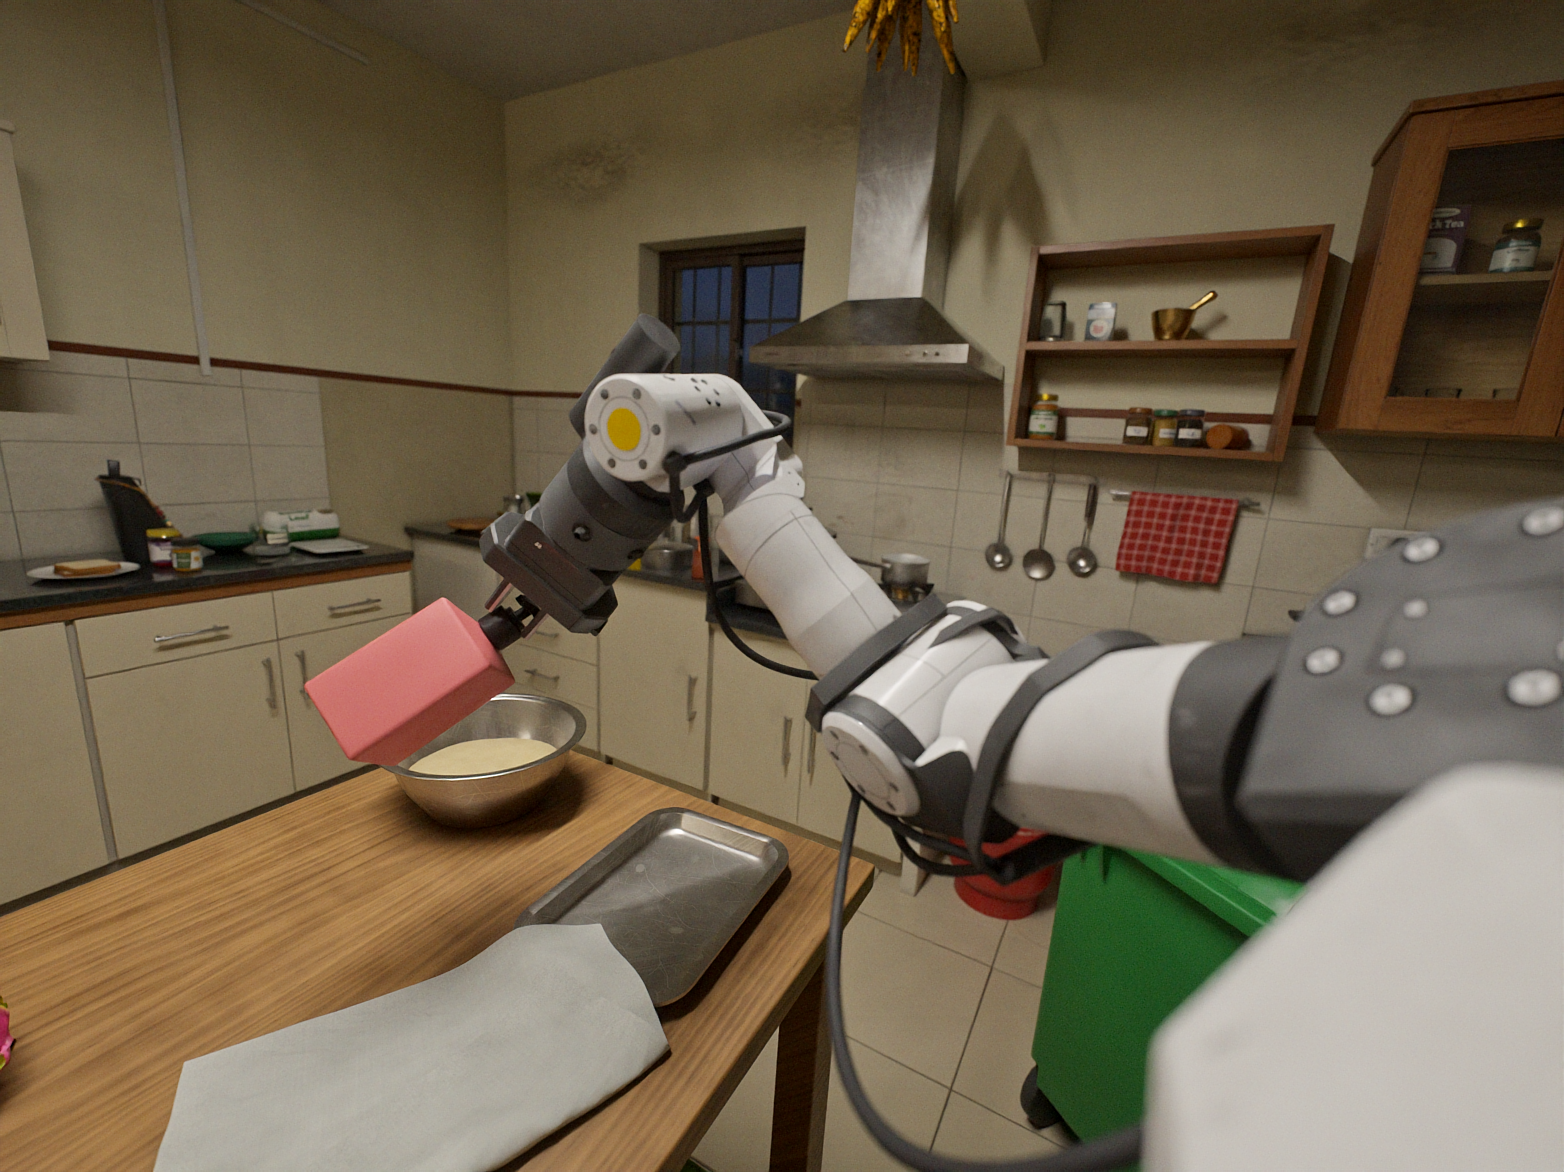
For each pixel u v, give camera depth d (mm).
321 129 2443
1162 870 999
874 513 2491
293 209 2407
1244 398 1898
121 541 1980
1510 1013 71
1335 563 1854
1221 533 1930
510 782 807
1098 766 276
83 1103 488
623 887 750
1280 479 1882
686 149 2629
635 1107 509
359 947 645
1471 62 1579
